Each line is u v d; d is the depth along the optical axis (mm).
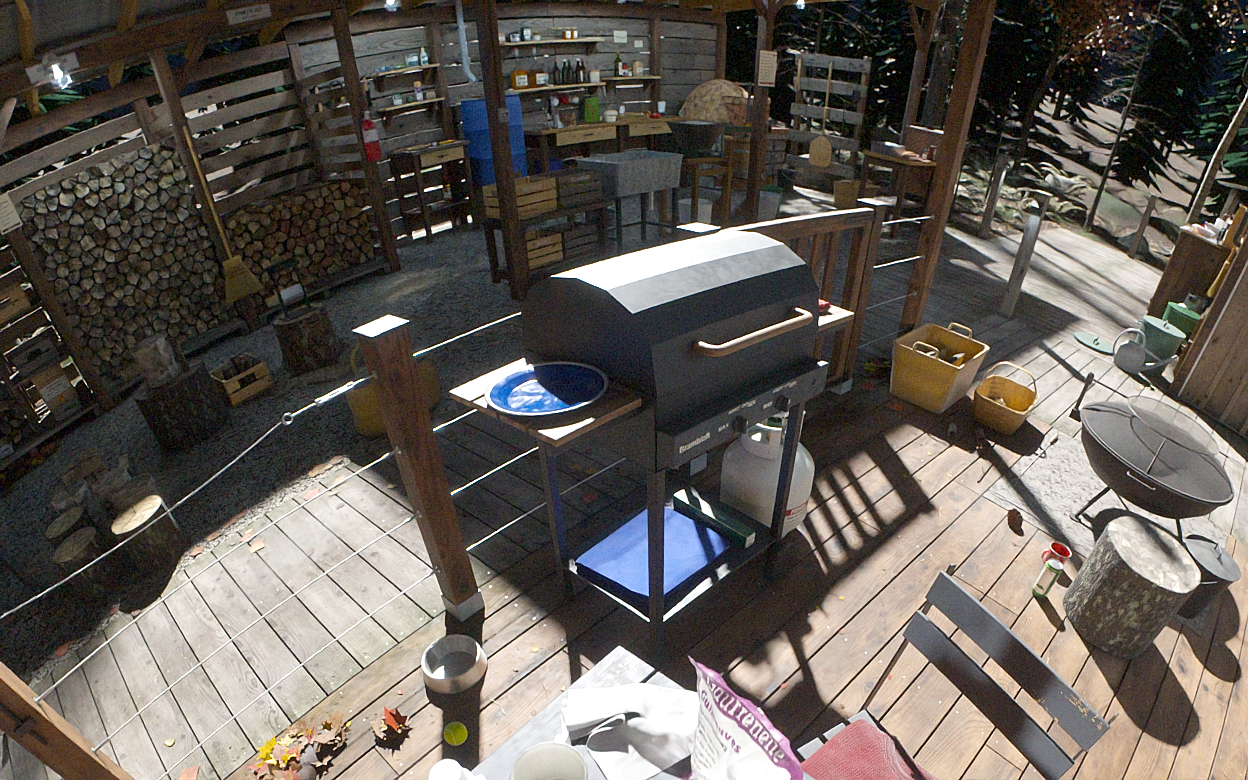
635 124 4727
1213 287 3063
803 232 1800
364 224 3812
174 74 2326
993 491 2363
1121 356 3318
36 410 3192
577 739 846
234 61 2525
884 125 9987
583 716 839
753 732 600
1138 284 5051
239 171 3230
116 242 2610
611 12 3938
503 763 825
